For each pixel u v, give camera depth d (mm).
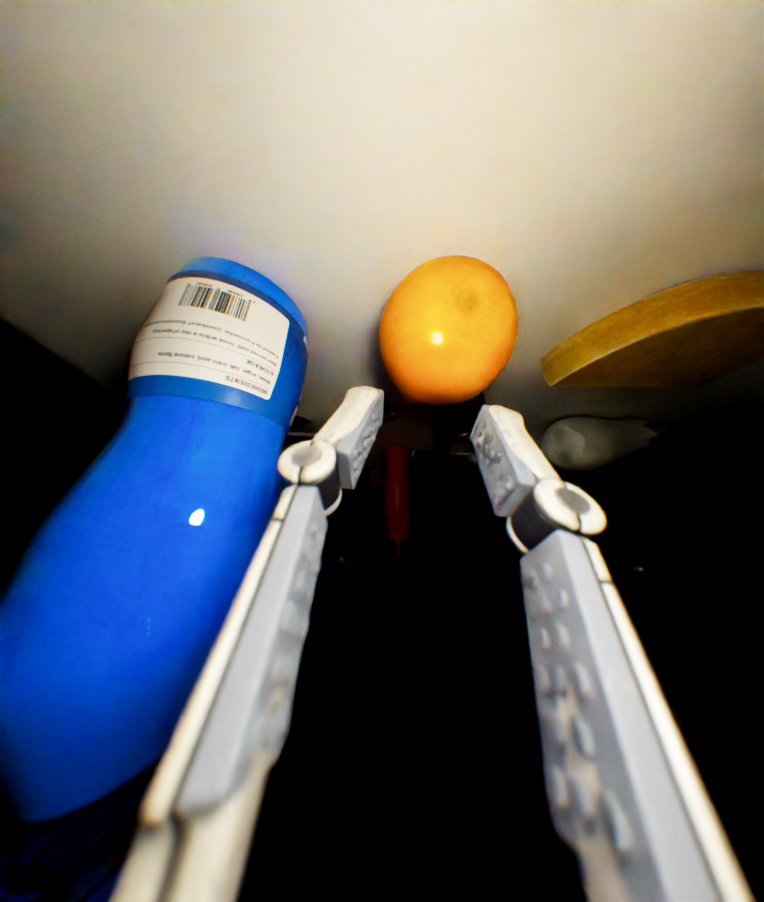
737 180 74
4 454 654
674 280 107
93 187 72
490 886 928
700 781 1253
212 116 59
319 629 1707
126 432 65
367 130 62
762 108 60
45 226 81
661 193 76
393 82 55
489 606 2004
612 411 268
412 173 70
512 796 1208
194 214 79
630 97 58
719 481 1055
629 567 1627
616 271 102
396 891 921
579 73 55
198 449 68
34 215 78
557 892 910
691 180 74
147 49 51
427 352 76
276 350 94
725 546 1295
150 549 53
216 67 53
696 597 1227
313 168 69
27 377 703
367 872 970
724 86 57
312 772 1338
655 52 52
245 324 85
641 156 68
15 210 77
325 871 975
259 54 51
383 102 58
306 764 1380
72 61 52
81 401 805
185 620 54
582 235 88
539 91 57
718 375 146
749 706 1022
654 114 61
